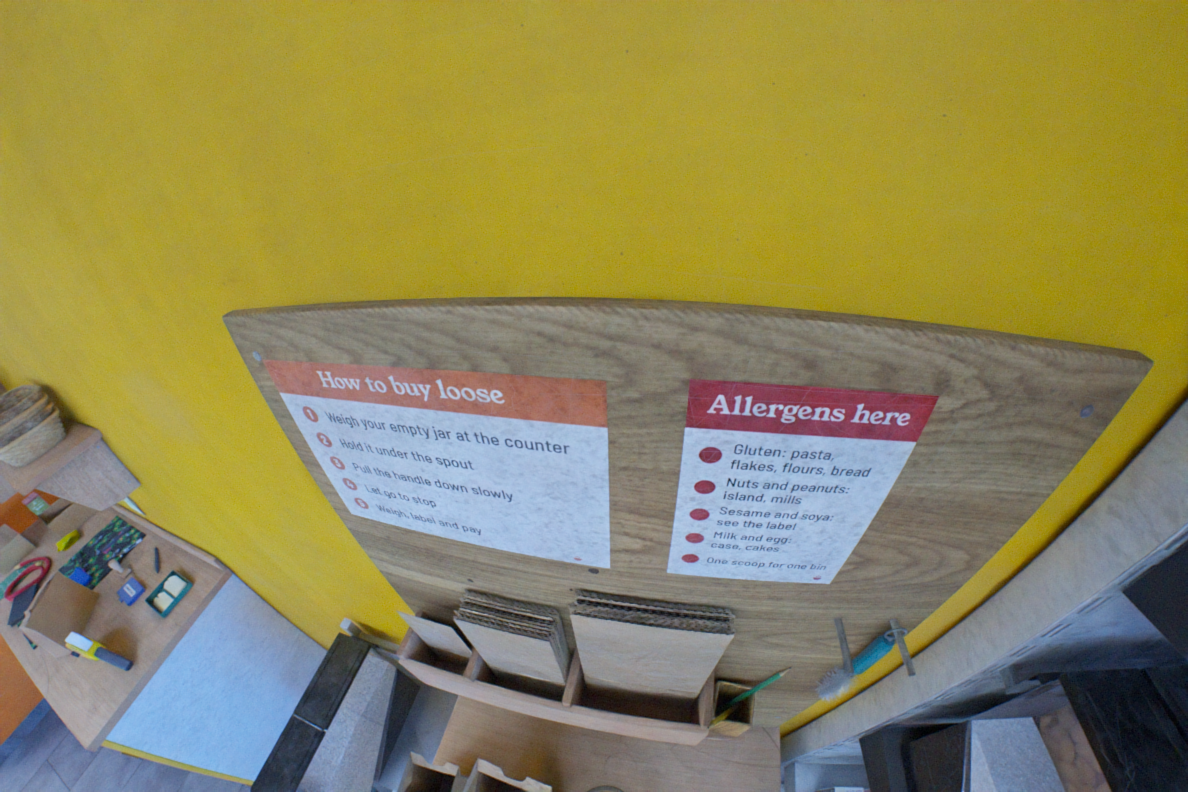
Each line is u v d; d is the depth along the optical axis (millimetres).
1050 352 154
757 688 462
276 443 432
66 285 368
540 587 418
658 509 295
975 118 128
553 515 327
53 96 202
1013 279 163
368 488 376
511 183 204
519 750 667
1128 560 179
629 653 412
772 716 602
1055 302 160
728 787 578
